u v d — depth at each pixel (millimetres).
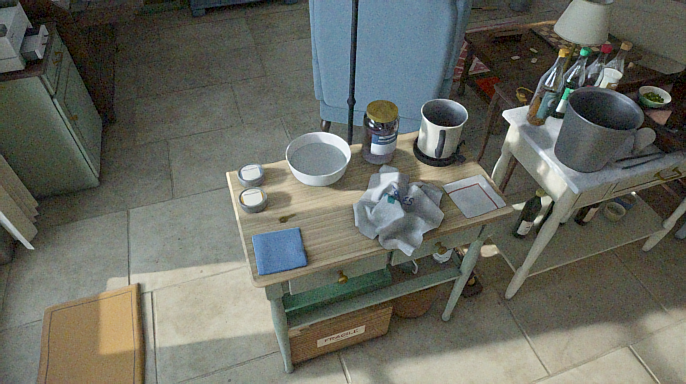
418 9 1794
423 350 1819
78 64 2425
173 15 3790
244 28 3652
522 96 1997
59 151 2176
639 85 1712
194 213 2292
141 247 2140
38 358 1758
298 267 1173
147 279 2020
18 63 1833
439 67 2013
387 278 1540
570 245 1953
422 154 1453
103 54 2768
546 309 1956
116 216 2267
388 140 1368
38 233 2182
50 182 2286
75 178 2321
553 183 1506
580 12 1723
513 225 2025
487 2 4077
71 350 1775
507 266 2108
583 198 1483
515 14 3922
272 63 3290
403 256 1322
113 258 2092
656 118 1607
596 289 2030
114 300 1931
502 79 2567
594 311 1953
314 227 1265
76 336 1816
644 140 1408
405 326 1890
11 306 1909
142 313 1904
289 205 1320
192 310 1920
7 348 1782
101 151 2601
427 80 2090
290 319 1476
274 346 1819
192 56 3339
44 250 2114
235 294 1978
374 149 1394
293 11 3880
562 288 2031
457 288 1696
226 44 3470
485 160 2612
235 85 3087
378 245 1227
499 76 2587
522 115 1613
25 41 1986
